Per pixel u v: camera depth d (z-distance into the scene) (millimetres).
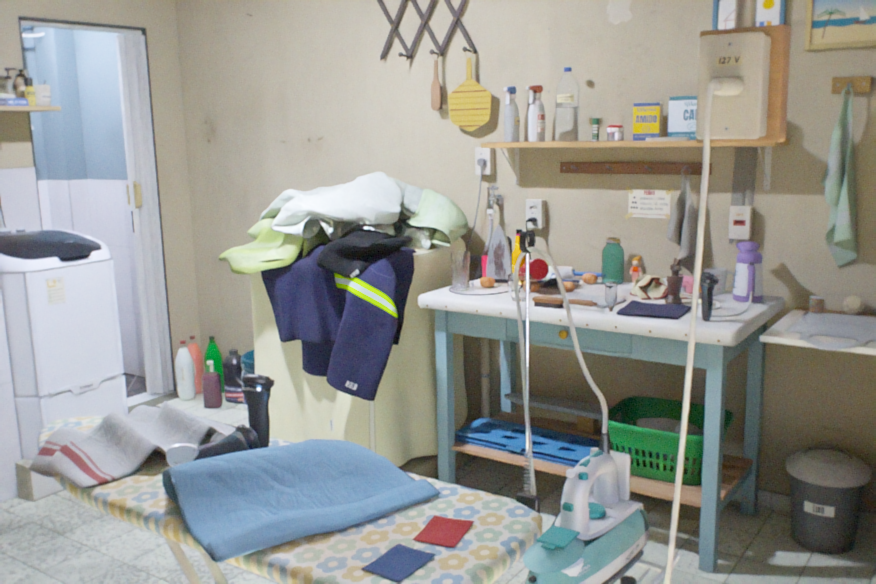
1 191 3993
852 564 2848
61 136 5097
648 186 3336
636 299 3085
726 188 3167
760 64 968
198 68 4681
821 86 2924
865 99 2853
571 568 1061
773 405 3201
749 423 3160
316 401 3498
